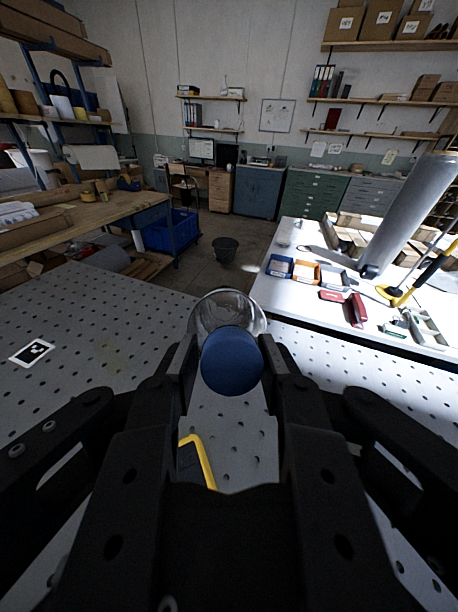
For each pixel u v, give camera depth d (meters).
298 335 0.653
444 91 2.378
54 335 0.594
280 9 2.535
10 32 0.906
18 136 1.124
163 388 0.064
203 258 2.513
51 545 0.301
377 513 0.349
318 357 0.592
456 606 0.282
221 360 0.080
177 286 2.033
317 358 0.589
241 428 0.437
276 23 2.614
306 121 3.113
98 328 0.625
